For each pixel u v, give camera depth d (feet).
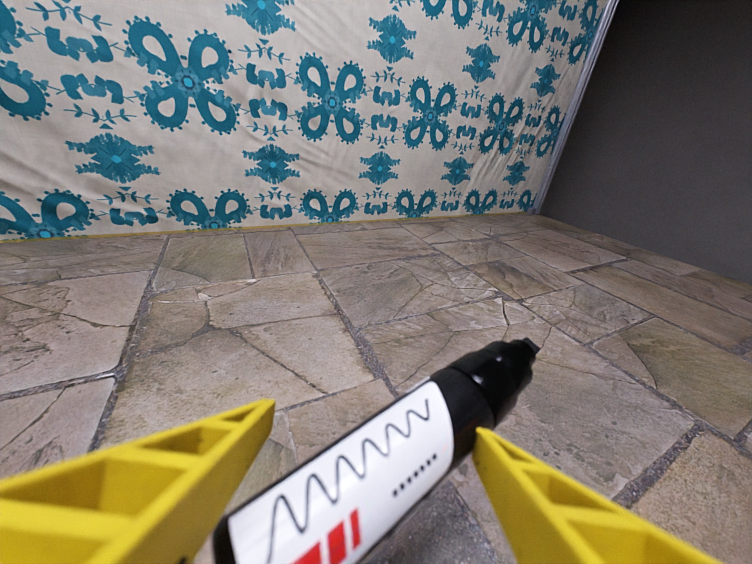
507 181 2.649
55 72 1.170
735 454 0.737
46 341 0.840
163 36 1.258
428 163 2.174
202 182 1.576
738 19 3.907
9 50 1.095
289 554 0.184
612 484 0.640
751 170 3.974
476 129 2.227
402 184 2.156
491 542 0.527
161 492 0.165
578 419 0.784
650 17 4.676
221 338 0.923
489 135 2.310
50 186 1.316
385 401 0.774
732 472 0.693
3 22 1.061
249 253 1.492
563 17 2.114
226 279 1.243
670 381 0.954
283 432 0.670
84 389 0.717
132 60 1.250
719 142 4.197
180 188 1.543
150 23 1.224
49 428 0.626
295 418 0.704
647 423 0.795
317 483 0.216
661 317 1.328
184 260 1.356
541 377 0.911
